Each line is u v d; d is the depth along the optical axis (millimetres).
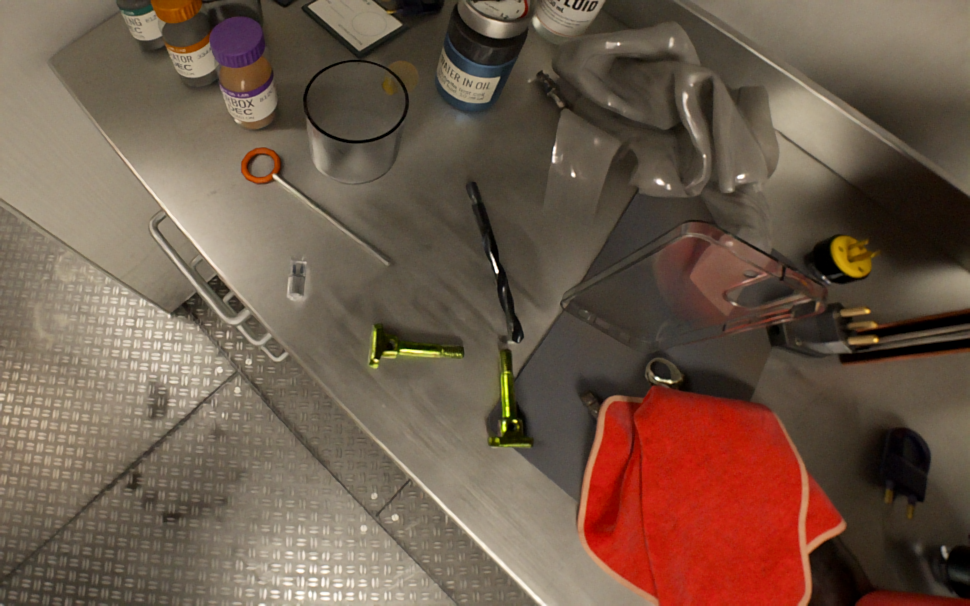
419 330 350
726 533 266
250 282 368
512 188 402
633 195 398
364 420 321
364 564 969
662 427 285
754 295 350
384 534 997
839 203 391
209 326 1226
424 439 314
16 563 954
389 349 330
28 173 582
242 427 1111
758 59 403
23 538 979
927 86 374
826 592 255
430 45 475
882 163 366
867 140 366
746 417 284
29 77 495
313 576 958
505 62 377
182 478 1053
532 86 452
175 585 946
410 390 330
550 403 320
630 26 489
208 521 1010
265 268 373
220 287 1274
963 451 290
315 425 1113
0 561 954
